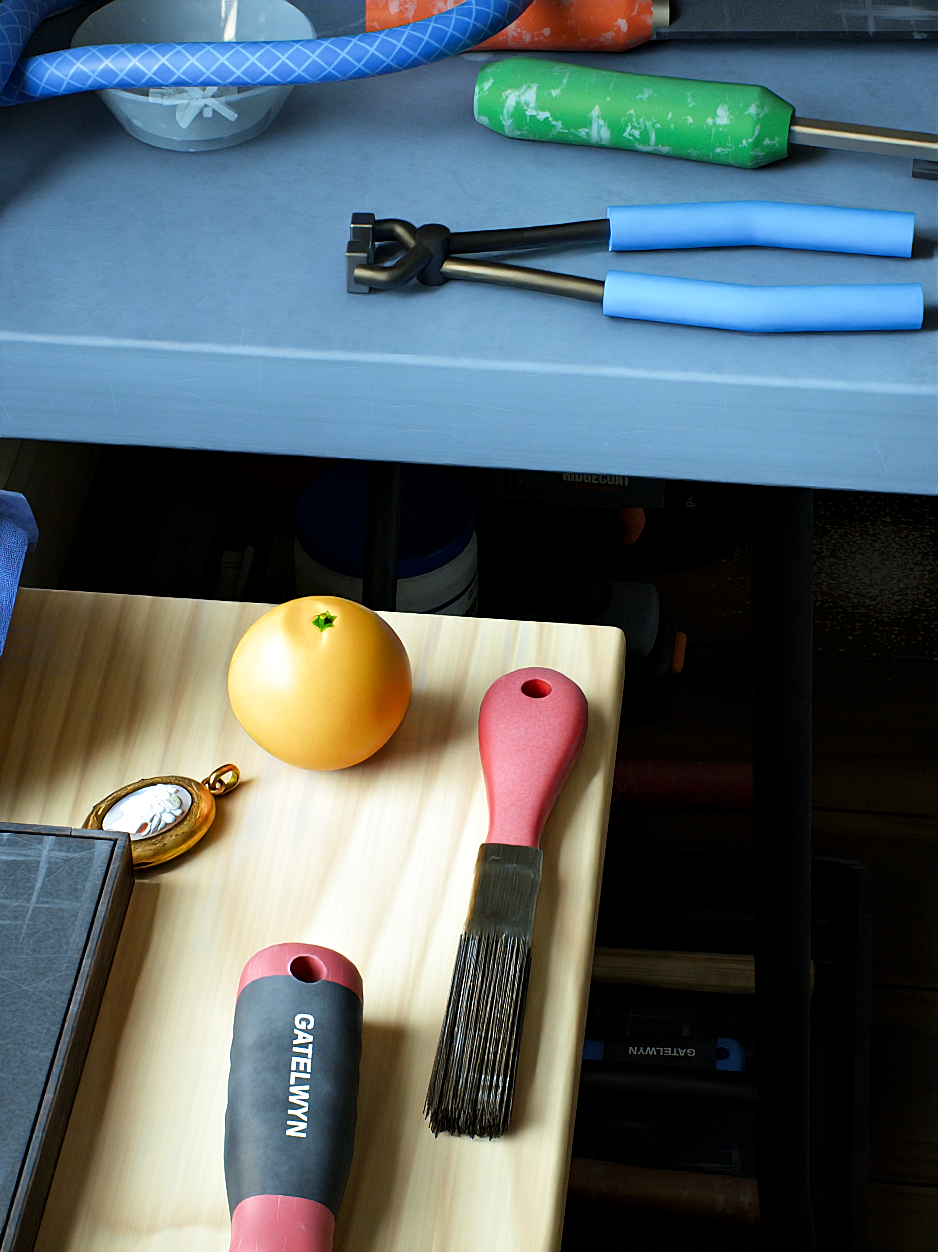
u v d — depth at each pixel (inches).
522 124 45.68
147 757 35.86
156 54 44.39
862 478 42.41
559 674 36.06
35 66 44.97
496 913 33.21
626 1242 68.93
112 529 88.97
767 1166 59.28
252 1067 30.64
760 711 52.21
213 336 42.41
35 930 32.67
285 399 42.64
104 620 37.76
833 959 75.53
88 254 43.99
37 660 37.19
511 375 41.97
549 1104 31.78
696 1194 68.63
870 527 88.89
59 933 32.63
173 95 46.36
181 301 43.07
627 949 74.93
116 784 35.51
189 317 42.76
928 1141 71.34
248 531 88.87
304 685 34.39
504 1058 31.67
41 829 33.83
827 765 81.15
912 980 75.25
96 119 46.84
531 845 34.03
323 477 82.70
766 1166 59.31
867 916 74.07
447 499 81.96
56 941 32.54
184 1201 30.83
